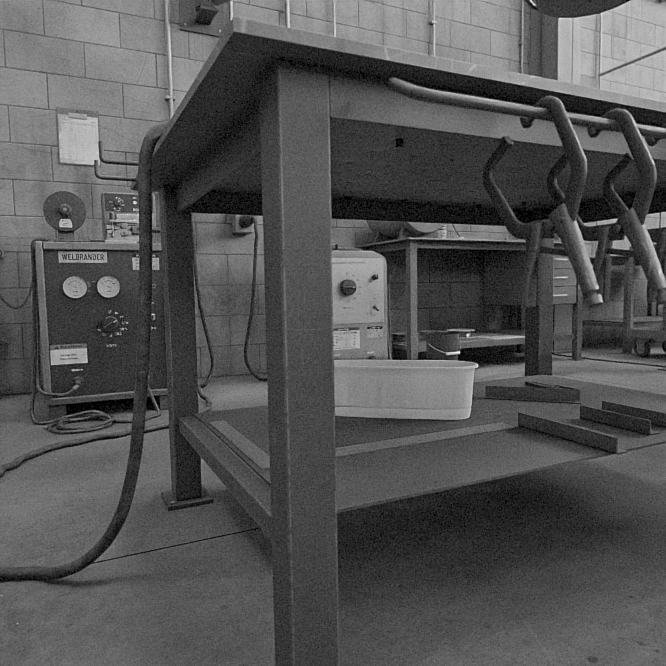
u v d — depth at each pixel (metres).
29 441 2.163
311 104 0.681
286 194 0.674
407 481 0.930
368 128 0.956
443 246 3.623
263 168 0.720
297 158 0.677
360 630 0.928
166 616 0.978
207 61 0.693
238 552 1.213
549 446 1.117
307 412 0.705
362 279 3.397
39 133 3.172
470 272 4.569
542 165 1.276
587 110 0.879
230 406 2.751
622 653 0.858
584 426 1.270
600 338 5.290
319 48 0.635
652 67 5.360
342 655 0.866
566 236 0.690
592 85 5.030
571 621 0.942
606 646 0.876
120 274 2.577
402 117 0.738
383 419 1.374
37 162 3.177
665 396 1.590
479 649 0.874
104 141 3.320
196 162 1.184
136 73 3.373
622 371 3.625
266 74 0.692
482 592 1.037
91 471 1.784
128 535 1.308
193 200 1.249
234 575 1.115
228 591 1.056
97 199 3.324
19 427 2.395
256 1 3.661
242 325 3.762
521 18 4.628
